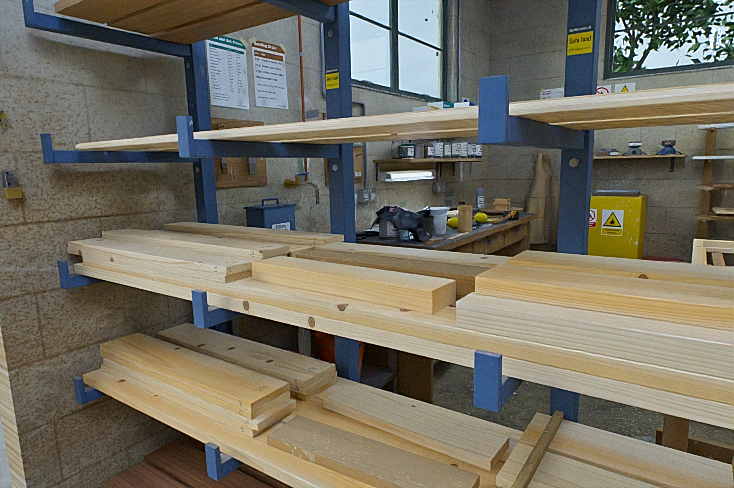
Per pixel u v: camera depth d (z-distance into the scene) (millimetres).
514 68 4380
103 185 1673
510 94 4436
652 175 3886
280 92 2327
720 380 583
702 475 959
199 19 1519
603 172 4089
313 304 961
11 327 1478
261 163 2250
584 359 672
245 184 2181
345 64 1446
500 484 966
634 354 636
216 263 1153
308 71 2483
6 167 1435
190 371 1445
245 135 999
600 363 660
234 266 1122
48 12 1494
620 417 2378
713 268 833
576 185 1096
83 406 1676
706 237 3741
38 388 1554
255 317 2312
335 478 1070
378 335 877
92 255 1475
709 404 594
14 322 1484
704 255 2288
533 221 4378
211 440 1251
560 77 4169
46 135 1430
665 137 3795
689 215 3783
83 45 1585
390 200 3245
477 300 780
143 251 1345
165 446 1888
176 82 1872
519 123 687
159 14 1431
